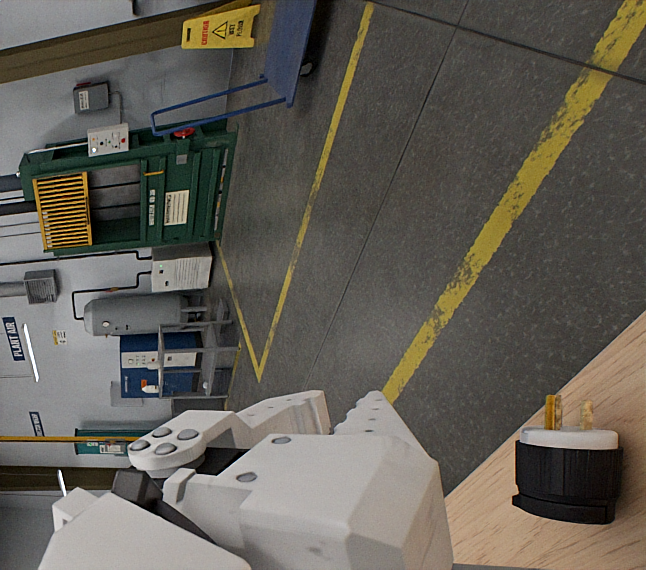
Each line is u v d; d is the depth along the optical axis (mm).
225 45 3895
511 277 1309
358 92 2137
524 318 1269
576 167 1115
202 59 4624
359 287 2163
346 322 2297
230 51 4541
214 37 3880
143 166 4723
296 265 2955
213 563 69
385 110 1921
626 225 1006
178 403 5439
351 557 72
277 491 88
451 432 1565
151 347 6851
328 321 2502
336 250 2391
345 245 2292
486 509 330
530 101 1237
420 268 1712
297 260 2936
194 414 138
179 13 4364
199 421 130
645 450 227
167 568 69
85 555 73
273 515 81
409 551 73
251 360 4072
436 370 1635
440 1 1577
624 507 238
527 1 1240
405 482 83
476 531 340
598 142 1062
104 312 6635
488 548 328
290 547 80
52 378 8738
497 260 1357
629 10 992
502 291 1341
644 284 974
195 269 5824
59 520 88
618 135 1019
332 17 2386
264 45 3531
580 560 261
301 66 2536
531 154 1237
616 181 1025
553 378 1186
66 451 10644
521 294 1277
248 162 4047
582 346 1109
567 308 1145
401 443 91
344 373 2329
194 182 4769
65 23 4568
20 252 6694
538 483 248
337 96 2347
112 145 4655
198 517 98
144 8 4389
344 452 93
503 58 1322
